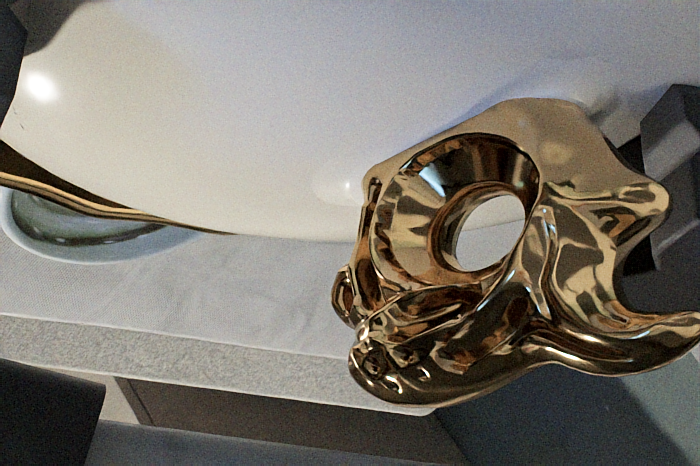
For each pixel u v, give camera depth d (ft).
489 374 0.412
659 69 0.440
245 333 2.475
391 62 0.416
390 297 0.427
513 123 0.424
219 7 0.405
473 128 0.430
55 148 0.473
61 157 0.478
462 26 0.409
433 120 0.434
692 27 0.431
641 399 6.640
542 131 0.419
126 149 0.457
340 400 2.739
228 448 0.310
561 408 6.874
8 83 0.375
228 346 2.494
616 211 0.402
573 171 0.410
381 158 0.445
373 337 0.420
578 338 0.396
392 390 0.423
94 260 2.087
